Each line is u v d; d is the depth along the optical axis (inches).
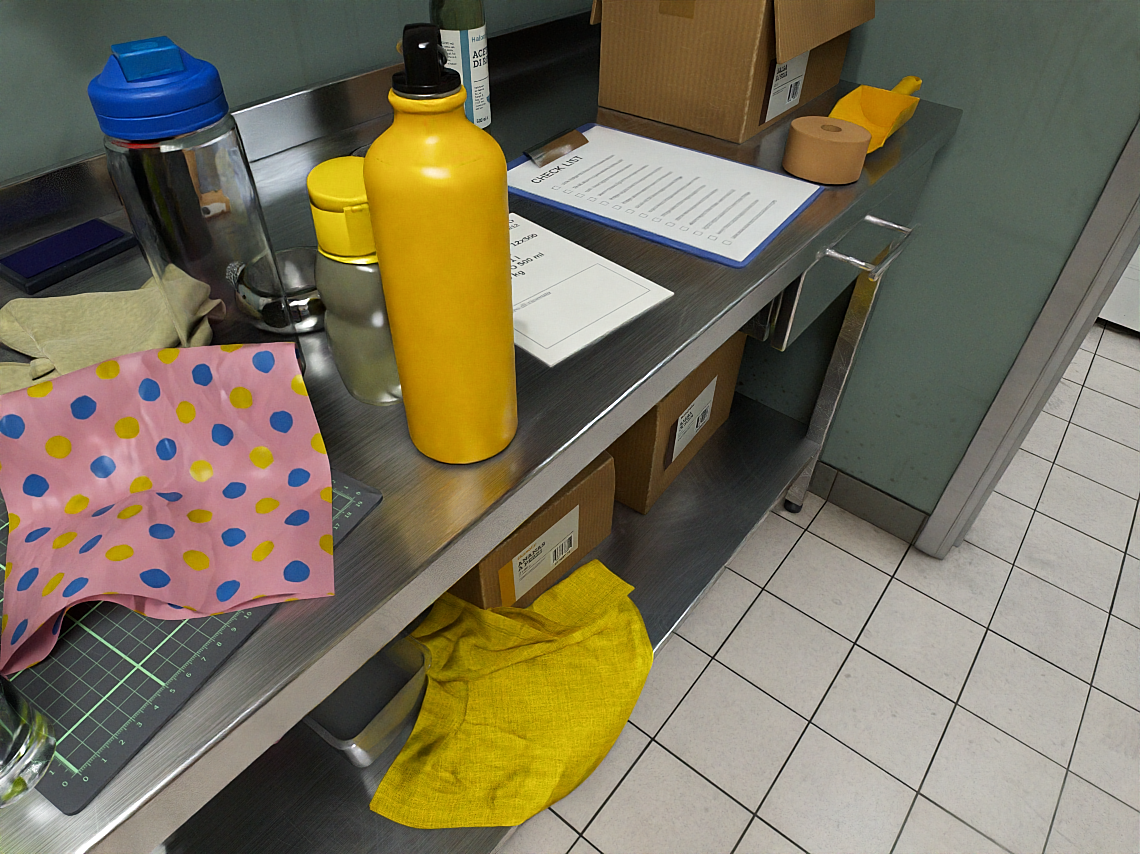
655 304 23.63
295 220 27.81
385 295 15.46
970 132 41.29
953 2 38.31
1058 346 44.18
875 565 58.55
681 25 32.90
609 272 25.03
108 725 12.75
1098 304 43.39
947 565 58.62
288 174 31.05
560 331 22.33
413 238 13.72
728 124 34.22
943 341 49.23
